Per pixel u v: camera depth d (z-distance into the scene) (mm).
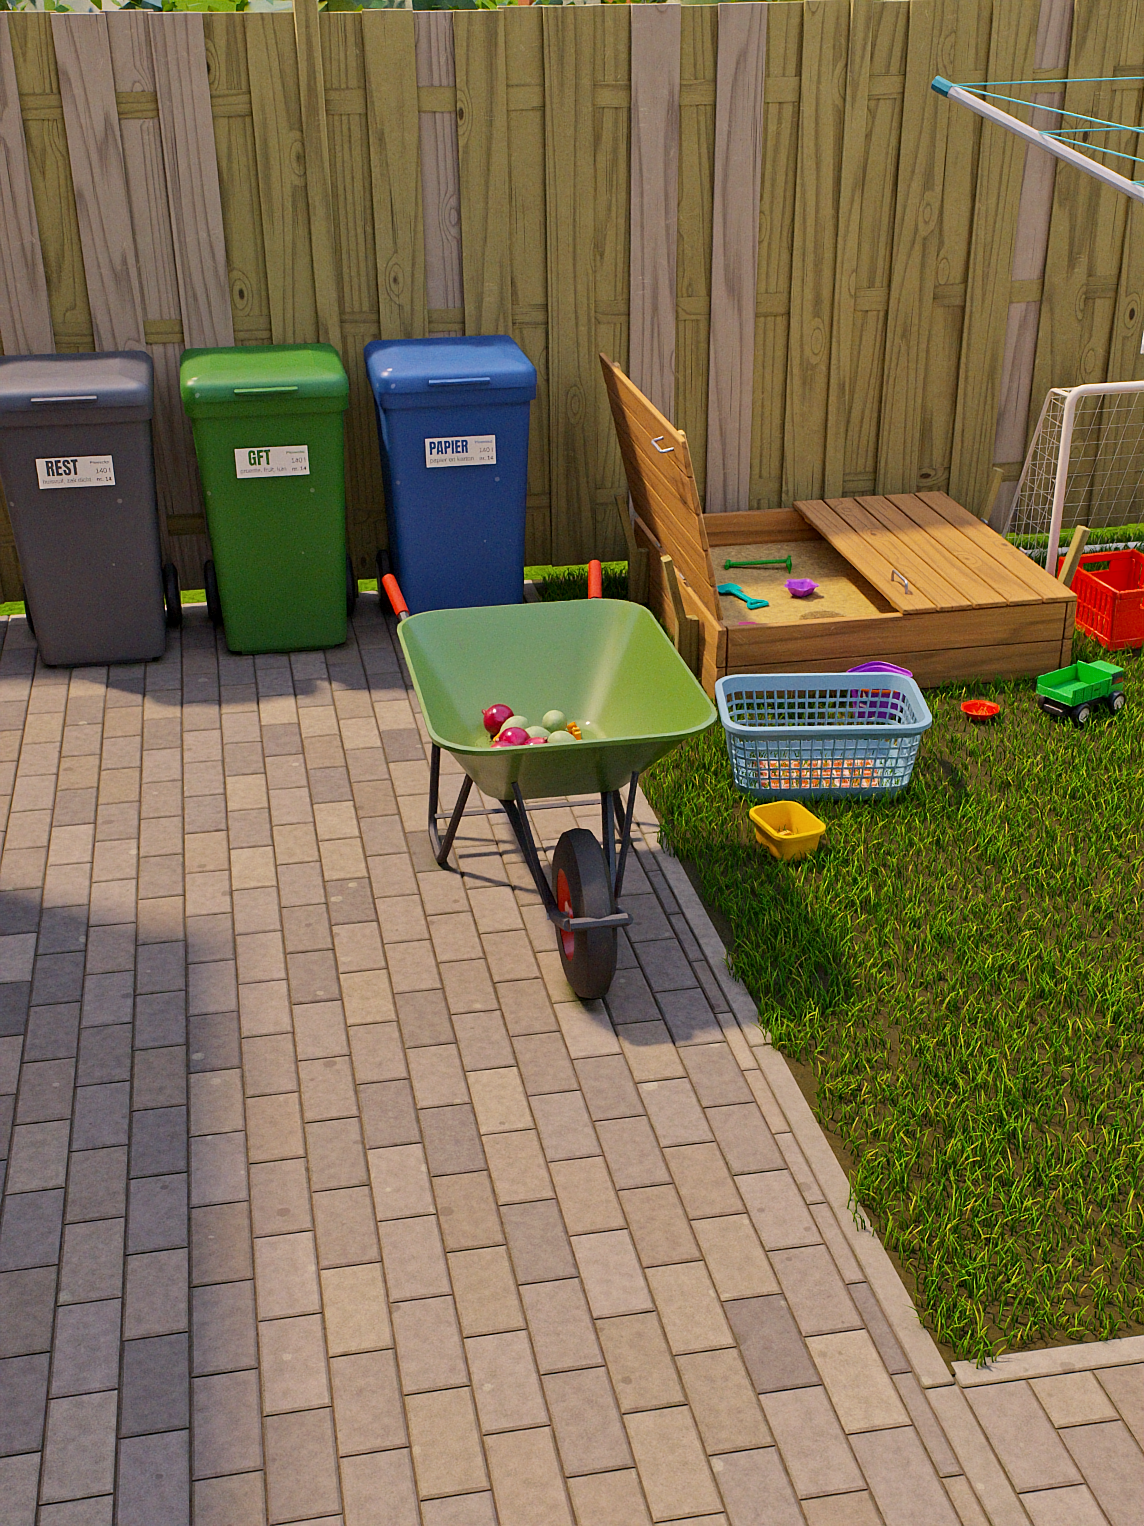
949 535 6018
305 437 5483
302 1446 2857
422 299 5911
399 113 5654
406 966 4126
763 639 5367
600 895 3785
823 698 5058
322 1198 3394
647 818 4780
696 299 6097
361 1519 2730
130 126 5545
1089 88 6028
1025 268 6272
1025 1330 3050
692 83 5795
